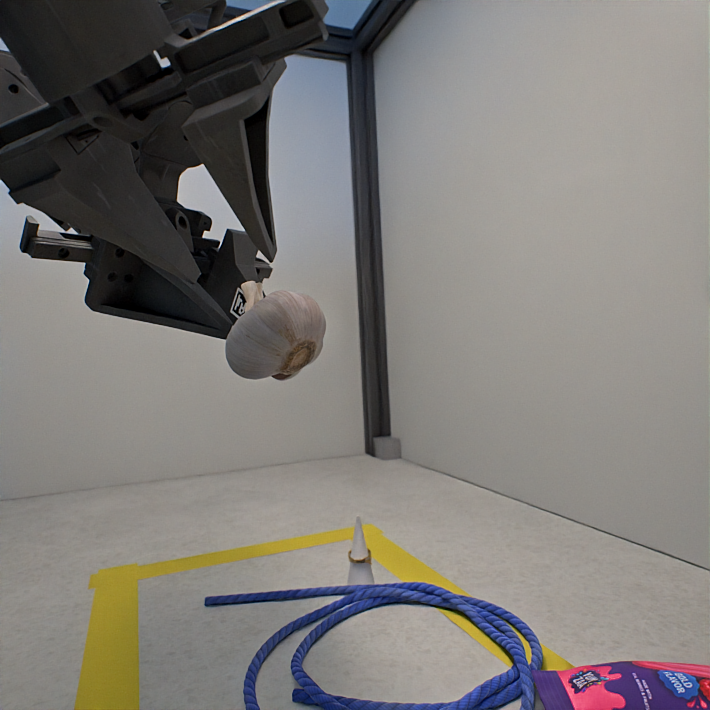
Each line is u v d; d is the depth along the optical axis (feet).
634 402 1.738
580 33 1.862
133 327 2.948
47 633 1.362
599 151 1.814
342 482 2.748
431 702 1.029
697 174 1.511
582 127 1.875
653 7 1.607
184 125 0.653
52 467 2.801
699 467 1.549
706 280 1.503
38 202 0.748
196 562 1.778
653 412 1.677
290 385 3.277
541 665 1.106
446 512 2.180
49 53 0.618
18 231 2.746
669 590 1.430
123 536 2.078
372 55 3.341
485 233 2.406
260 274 1.336
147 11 0.648
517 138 2.182
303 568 1.690
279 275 3.253
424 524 2.047
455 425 2.710
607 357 1.827
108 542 2.018
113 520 2.290
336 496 2.494
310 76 3.328
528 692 0.989
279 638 1.256
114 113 0.674
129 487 2.862
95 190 0.778
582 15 1.850
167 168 1.141
